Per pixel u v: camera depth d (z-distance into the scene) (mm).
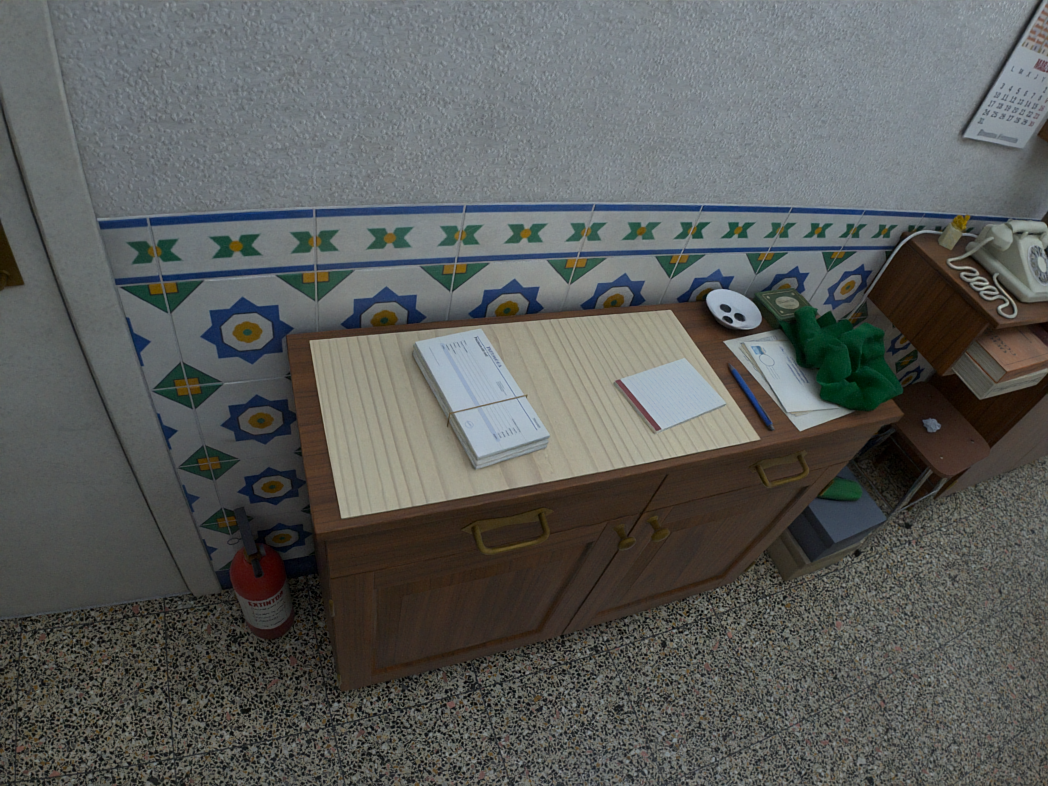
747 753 1353
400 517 726
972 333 1121
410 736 1254
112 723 1125
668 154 899
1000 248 1147
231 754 1148
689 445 893
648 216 971
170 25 563
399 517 725
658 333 1056
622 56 759
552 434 856
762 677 1495
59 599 1212
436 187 814
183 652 1263
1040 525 2070
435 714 1297
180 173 679
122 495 1043
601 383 944
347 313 913
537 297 1022
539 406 887
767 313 1150
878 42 859
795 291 1204
